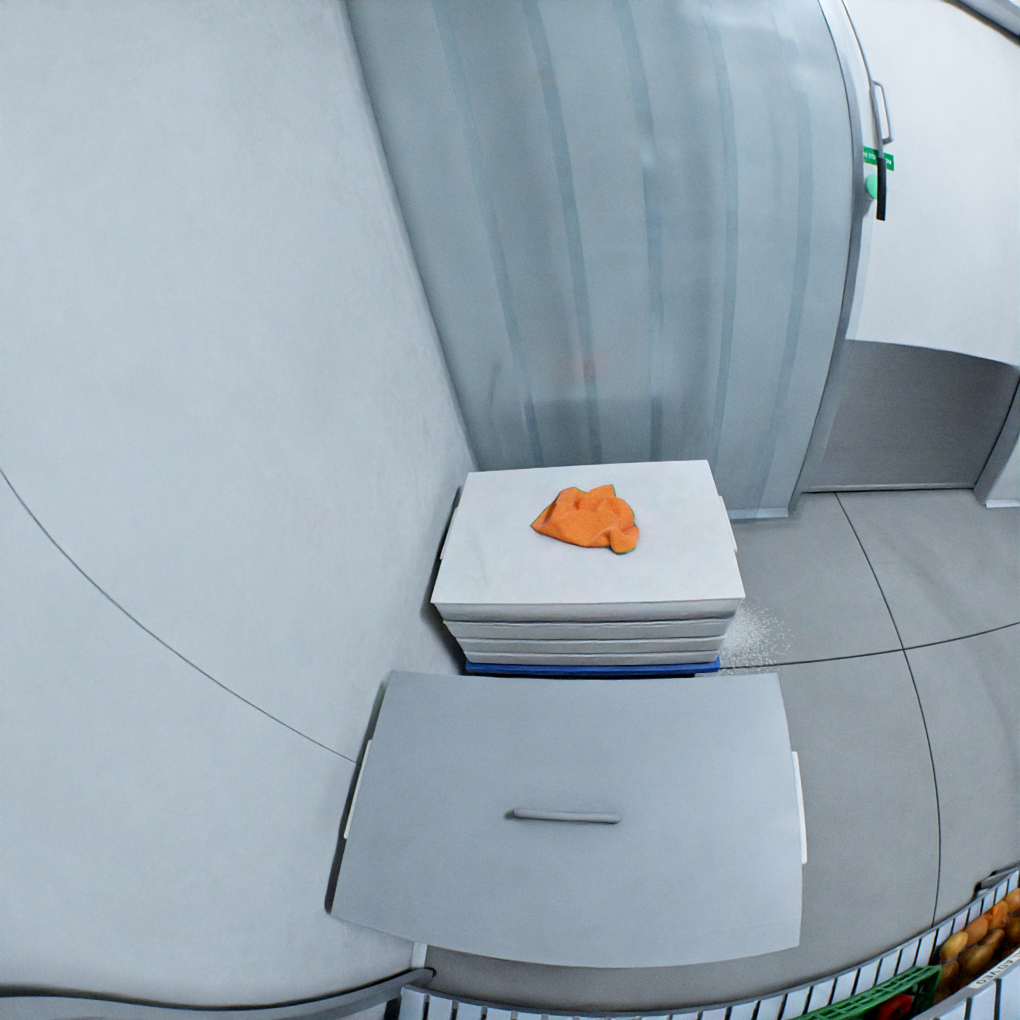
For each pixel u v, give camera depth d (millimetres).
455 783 522
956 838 497
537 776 514
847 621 1033
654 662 936
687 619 796
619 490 964
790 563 1213
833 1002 249
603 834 446
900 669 888
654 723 536
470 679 633
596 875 410
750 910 334
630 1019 375
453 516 1011
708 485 926
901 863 539
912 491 1293
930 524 1173
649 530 866
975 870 377
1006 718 638
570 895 397
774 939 294
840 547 1209
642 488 956
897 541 1166
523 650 947
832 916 522
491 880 423
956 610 935
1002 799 479
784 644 1039
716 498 894
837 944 457
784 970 462
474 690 619
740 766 468
